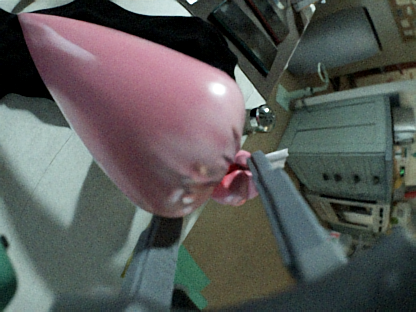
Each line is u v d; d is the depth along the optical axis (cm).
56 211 14.2
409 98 81.9
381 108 93.4
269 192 6.8
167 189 6.9
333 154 107.0
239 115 7.6
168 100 6.6
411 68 221.1
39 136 13.5
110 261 16.9
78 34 6.9
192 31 19.1
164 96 6.6
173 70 7.0
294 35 40.5
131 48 7.0
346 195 132.8
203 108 6.7
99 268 16.0
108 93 6.5
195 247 105.9
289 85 168.1
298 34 41.9
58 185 14.6
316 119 139.3
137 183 7.0
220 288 115.9
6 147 11.1
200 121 6.6
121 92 6.5
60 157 14.9
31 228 12.2
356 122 105.3
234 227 123.8
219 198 10.9
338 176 119.2
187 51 18.7
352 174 109.4
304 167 140.2
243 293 129.6
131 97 6.5
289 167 162.6
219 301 115.1
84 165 16.3
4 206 10.4
